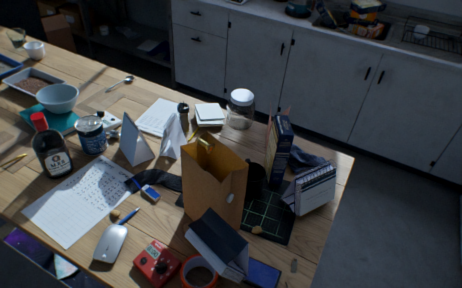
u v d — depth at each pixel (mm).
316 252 911
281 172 1048
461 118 2003
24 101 1350
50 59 1613
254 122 1328
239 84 2691
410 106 2113
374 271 1858
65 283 1433
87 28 3236
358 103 2277
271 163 1036
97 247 859
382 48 1973
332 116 2437
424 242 2017
